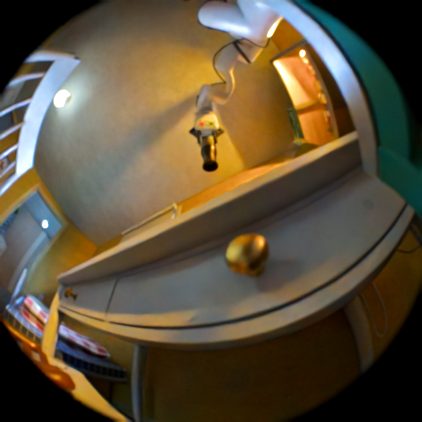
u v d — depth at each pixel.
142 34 0.573
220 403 0.141
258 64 0.841
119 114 1.102
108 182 1.521
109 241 2.039
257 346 0.329
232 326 0.080
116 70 0.806
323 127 0.871
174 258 0.173
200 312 0.099
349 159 0.109
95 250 2.136
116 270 0.206
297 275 0.084
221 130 0.539
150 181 1.539
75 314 0.159
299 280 0.080
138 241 0.170
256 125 1.213
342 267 0.064
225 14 0.088
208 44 0.733
